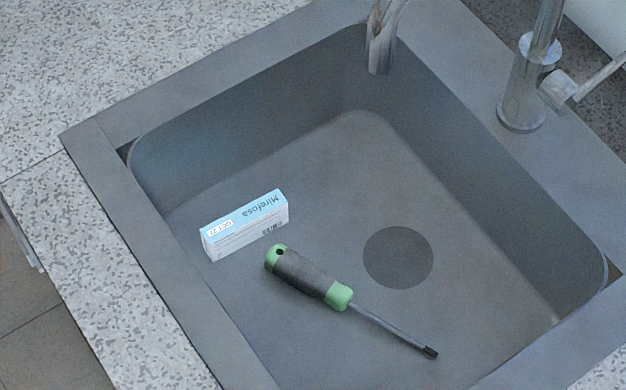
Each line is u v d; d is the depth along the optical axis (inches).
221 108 38.45
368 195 42.55
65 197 35.01
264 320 39.21
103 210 34.73
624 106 37.65
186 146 38.93
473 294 39.94
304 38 39.22
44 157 35.98
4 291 71.61
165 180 39.85
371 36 26.13
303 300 39.72
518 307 39.63
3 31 39.50
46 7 40.25
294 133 43.55
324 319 39.26
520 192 37.00
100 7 40.23
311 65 40.17
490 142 37.09
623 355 31.80
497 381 31.22
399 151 43.86
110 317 32.41
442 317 39.36
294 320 39.22
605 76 32.98
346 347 38.60
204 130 38.88
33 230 34.23
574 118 37.17
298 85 40.72
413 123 42.26
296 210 42.09
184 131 38.05
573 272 36.45
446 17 39.97
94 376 68.03
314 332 38.94
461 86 37.95
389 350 38.54
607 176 35.70
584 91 33.38
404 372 38.02
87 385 67.64
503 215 39.21
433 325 39.16
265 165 43.36
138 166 37.19
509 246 40.14
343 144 44.04
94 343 31.87
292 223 41.73
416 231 41.55
